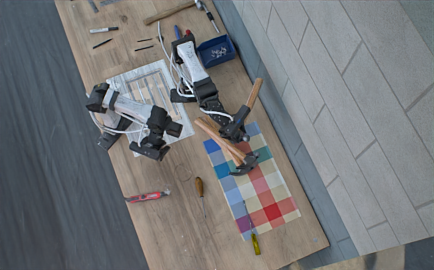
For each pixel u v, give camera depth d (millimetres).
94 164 3099
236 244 2058
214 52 2366
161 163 2177
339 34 1255
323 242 2064
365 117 1290
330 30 1297
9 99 3248
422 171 1112
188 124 2242
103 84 1803
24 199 3019
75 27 2412
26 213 2989
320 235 2074
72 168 3089
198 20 2432
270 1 1660
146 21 2399
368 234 1591
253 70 2216
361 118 1316
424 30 931
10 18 3461
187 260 2034
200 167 2172
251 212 2105
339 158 1587
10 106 3231
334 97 1439
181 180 2151
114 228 2963
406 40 980
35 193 3032
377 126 1243
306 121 1767
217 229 2079
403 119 1107
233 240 2064
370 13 1073
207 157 2188
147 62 2349
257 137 2222
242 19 2076
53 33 3423
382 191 1361
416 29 935
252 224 2087
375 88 1178
